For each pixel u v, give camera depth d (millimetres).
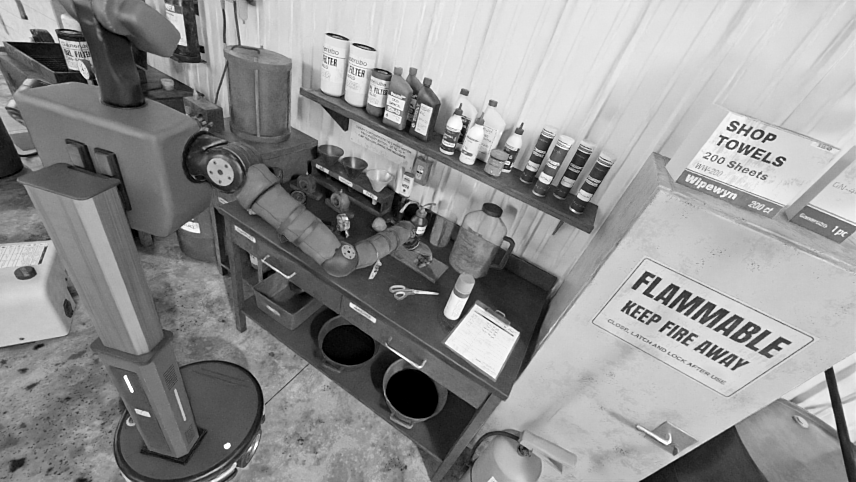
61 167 690
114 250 738
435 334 1287
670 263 947
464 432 1398
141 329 890
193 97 1651
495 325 1400
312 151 1953
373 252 955
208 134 802
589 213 1337
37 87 687
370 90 1514
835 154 816
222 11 1906
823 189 897
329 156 1803
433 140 1531
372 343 1962
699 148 918
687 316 984
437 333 1293
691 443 1149
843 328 824
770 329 898
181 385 1130
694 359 1027
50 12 2769
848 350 837
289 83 1736
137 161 695
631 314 1062
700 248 897
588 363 1214
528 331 1428
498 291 1584
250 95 1616
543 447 1219
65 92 698
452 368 1244
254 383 1605
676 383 1087
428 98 1389
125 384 1004
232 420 1461
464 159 1396
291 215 811
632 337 1092
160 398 1055
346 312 1418
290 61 1676
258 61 1539
